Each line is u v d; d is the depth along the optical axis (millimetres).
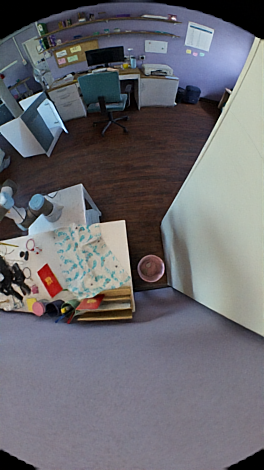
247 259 312
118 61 975
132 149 1633
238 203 322
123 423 106
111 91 973
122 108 1239
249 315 290
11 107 1433
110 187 1562
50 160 1659
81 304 564
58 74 1049
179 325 474
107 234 732
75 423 95
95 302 580
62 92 1166
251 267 296
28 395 130
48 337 425
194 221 644
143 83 1286
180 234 876
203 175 480
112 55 846
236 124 225
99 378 229
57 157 1660
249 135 202
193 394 150
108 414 126
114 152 1633
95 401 157
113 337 445
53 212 796
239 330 315
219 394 128
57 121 1539
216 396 126
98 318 561
